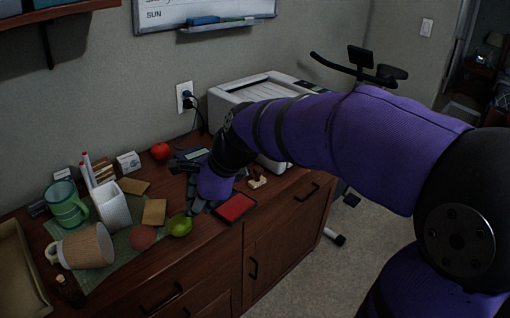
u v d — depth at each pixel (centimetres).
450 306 13.2
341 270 148.4
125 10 71.3
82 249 52.3
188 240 67.6
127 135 90.5
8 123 58.8
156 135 99.8
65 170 72.4
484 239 10.6
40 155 69.4
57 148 73.0
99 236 61.1
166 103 97.2
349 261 153.5
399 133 16.2
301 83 109.0
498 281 10.6
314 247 149.7
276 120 27.9
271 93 105.0
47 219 66.8
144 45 81.1
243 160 44.3
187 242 67.0
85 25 64.8
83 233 54.2
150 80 88.4
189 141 104.8
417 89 179.3
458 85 421.5
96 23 66.9
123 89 82.4
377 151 16.9
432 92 172.5
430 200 13.5
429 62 166.2
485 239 10.5
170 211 75.1
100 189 65.0
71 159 77.9
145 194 79.7
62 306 47.7
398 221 180.9
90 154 82.5
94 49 69.9
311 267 149.7
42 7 41.5
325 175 112.2
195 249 65.8
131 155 87.6
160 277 60.0
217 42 101.7
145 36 79.9
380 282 19.4
